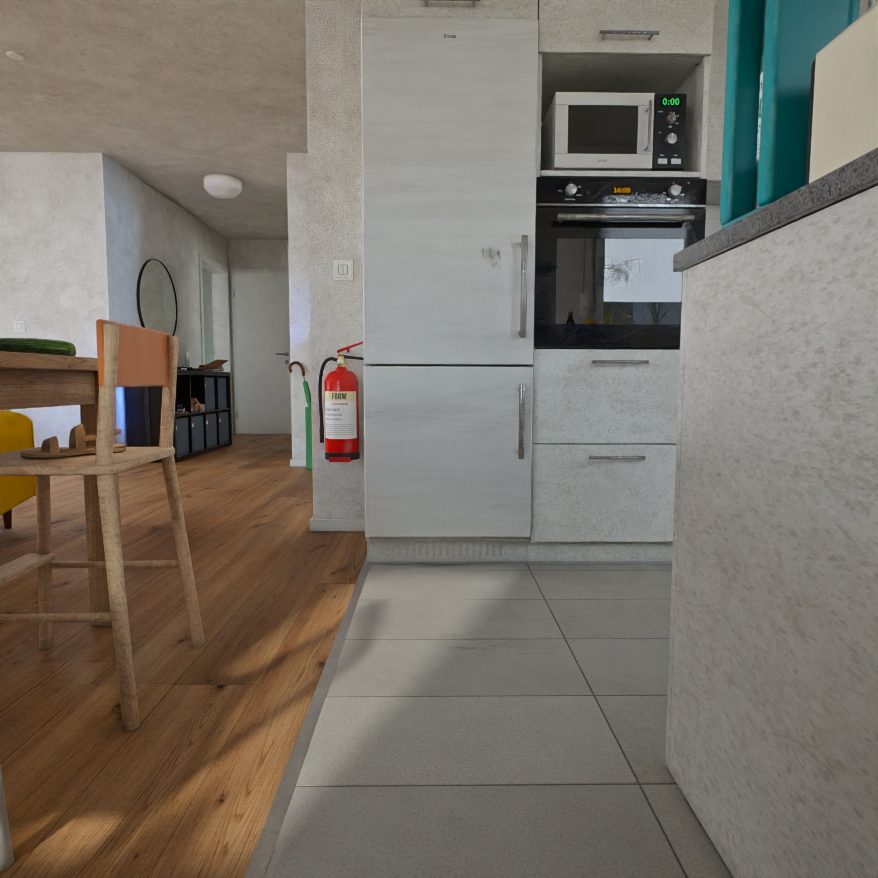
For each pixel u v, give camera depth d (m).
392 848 0.914
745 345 0.828
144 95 3.810
